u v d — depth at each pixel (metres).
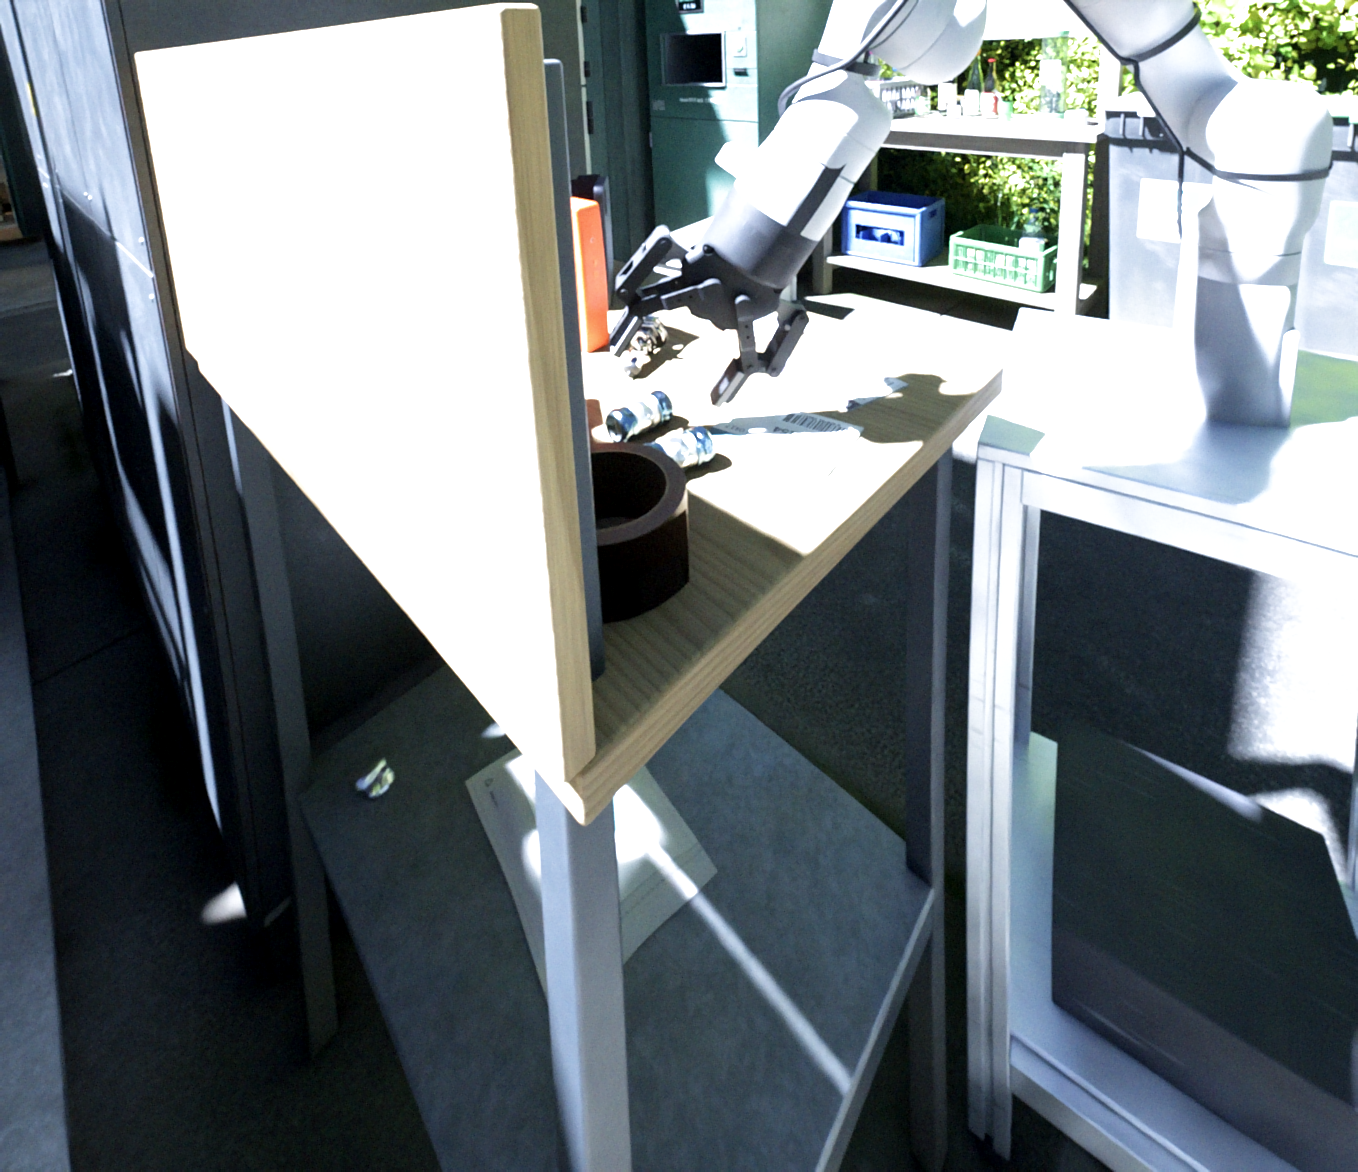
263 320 0.512
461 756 0.866
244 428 0.752
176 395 0.780
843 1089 0.600
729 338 0.736
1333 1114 0.672
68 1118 0.812
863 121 0.473
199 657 0.943
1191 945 0.761
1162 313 2.362
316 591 0.913
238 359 0.590
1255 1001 0.724
